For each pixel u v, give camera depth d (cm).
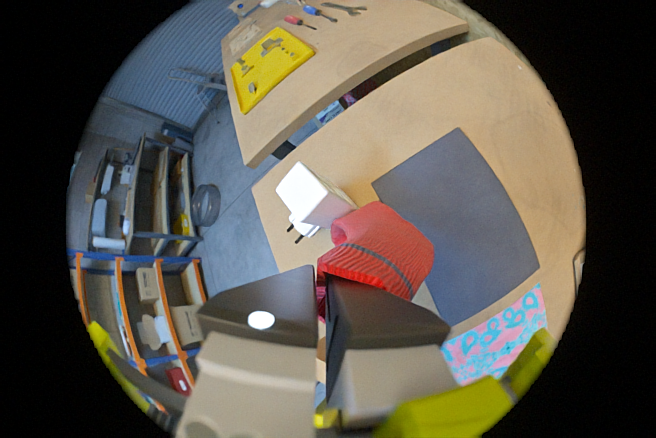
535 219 14.8
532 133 14.7
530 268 14.0
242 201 172.8
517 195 16.3
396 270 9.0
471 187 18.5
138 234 131.4
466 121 19.8
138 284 129.2
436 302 19.1
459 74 19.9
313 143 30.5
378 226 15.2
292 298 5.0
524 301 14.4
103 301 98.3
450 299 18.4
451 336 18.5
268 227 33.0
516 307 14.9
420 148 22.7
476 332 17.0
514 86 15.2
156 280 143.4
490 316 16.6
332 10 34.0
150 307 149.8
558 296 11.2
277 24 45.3
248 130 39.4
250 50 46.7
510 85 15.6
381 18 26.8
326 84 30.9
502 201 16.5
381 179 23.6
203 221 180.4
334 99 32.5
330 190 17.9
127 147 188.1
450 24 19.5
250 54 47.3
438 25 20.8
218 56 171.5
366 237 11.7
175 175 230.0
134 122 174.4
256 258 156.9
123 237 142.9
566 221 11.7
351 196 26.6
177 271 195.5
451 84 20.7
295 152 32.0
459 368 17.0
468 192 18.6
